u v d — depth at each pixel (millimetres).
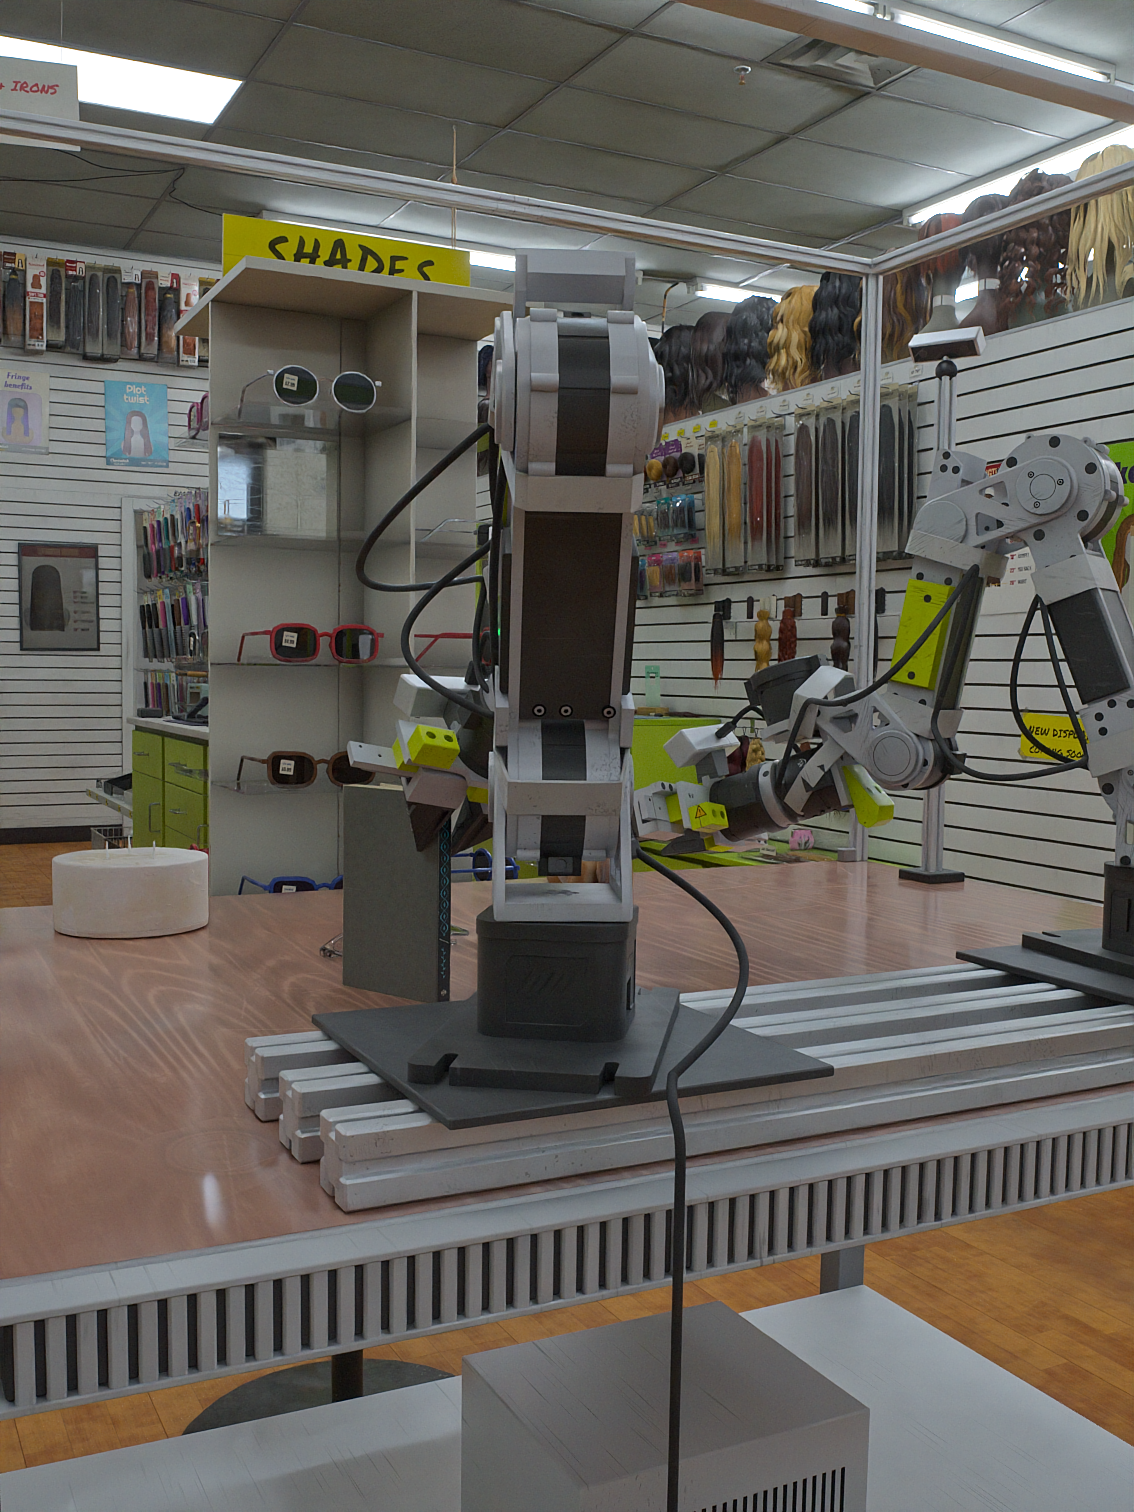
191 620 5772
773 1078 767
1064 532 1070
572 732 812
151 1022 1043
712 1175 752
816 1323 1893
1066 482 1058
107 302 8511
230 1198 700
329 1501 1466
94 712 8813
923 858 1834
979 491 1101
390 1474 1519
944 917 1549
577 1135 744
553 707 803
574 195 7621
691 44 5717
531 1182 727
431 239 8381
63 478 8636
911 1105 836
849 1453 1213
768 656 5260
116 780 6326
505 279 9296
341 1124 691
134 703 9062
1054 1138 837
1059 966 1063
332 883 1731
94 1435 2014
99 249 8636
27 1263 618
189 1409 2093
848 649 4854
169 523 6054
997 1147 811
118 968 1227
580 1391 1245
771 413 5419
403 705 1070
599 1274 702
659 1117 758
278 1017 1065
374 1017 880
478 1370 1280
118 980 1180
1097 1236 2795
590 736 811
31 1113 826
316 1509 1451
